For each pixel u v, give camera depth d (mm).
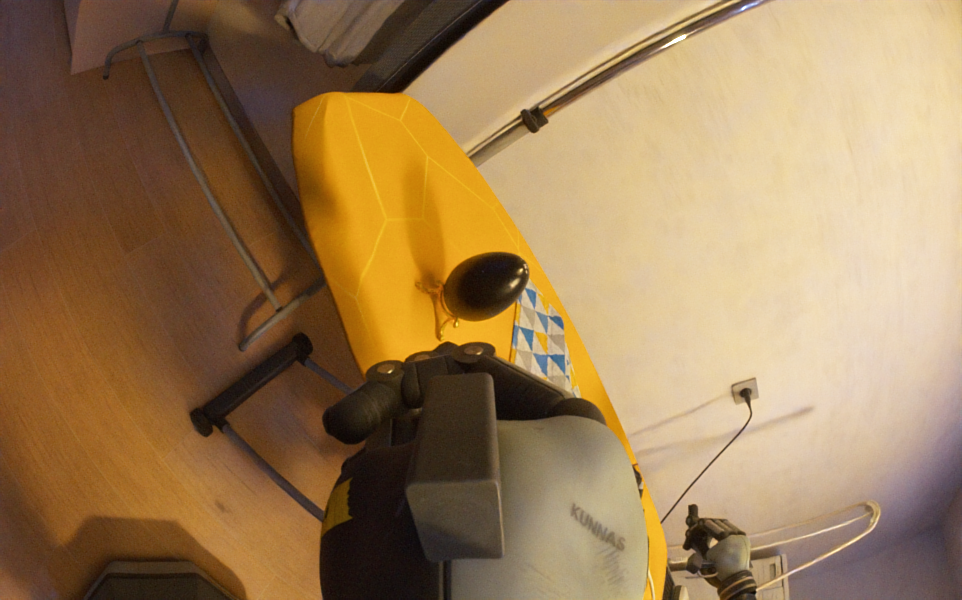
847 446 753
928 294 436
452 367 129
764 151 578
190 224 907
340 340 1254
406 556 57
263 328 907
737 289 754
